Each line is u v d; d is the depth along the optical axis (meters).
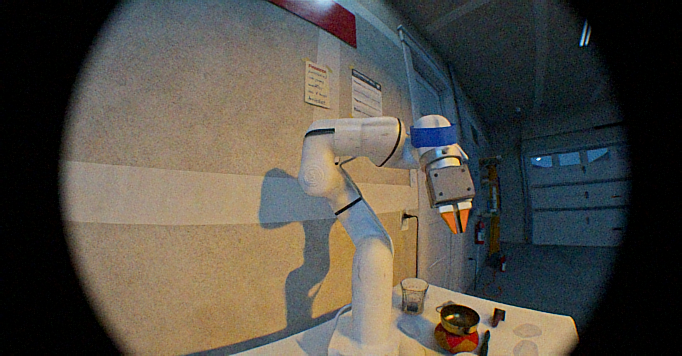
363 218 0.419
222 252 0.399
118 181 0.259
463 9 1.187
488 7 1.094
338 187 0.366
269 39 0.529
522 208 3.096
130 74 0.271
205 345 0.317
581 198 2.115
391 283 0.284
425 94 1.574
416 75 1.479
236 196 0.441
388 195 0.851
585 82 1.541
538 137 2.818
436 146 0.275
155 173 0.317
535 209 2.815
